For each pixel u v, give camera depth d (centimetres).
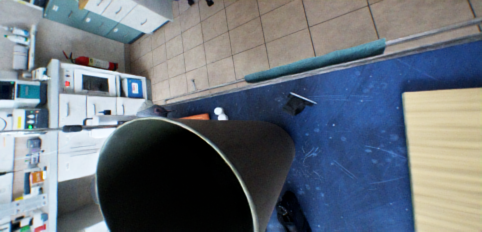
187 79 172.8
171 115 62.9
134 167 28.2
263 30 124.8
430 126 24.3
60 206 160.9
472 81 23.3
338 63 38.6
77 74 154.4
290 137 36.3
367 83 29.9
